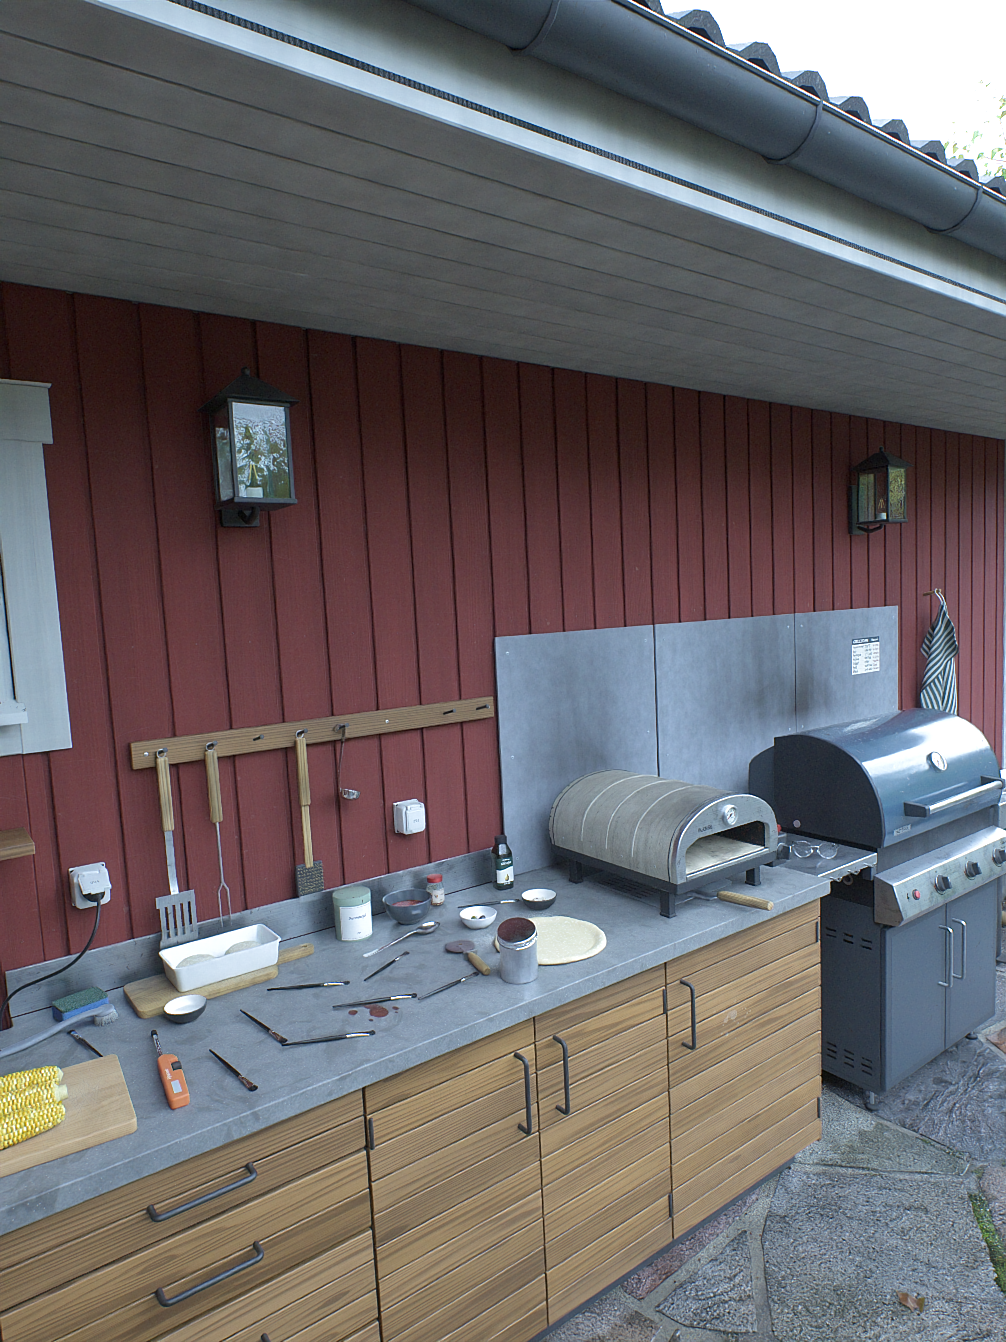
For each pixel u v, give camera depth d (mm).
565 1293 1863
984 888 2989
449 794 2382
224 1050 1583
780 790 2853
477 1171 1700
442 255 1672
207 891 1994
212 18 994
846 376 2801
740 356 2501
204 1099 1425
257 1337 1439
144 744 1870
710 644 2971
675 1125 2051
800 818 2798
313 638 2118
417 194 1425
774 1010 2264
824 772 2707
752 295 1985
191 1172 1358
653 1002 1981
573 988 1794
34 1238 1226
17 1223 1189
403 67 1144
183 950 1902
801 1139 2372
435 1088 1630
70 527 1782
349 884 2202
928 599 3878
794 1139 2352
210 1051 1562
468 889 2412
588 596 2651
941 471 3888
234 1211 1405
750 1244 2205
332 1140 1504
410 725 2268
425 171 1343
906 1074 2732
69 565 1785
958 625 4065
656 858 2111
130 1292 1311
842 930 2733
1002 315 2190
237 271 1699
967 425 3811
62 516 1772
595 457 2639
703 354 2462
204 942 1930
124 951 1880
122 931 1885
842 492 3432
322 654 2134
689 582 2921
